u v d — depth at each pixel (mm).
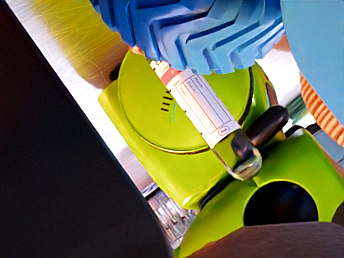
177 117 399
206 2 255
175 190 416
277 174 391
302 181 388
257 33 264
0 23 180
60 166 168
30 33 344
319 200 386
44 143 170
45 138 170
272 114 399
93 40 387
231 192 399
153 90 402
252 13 259
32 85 176
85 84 424
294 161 391
